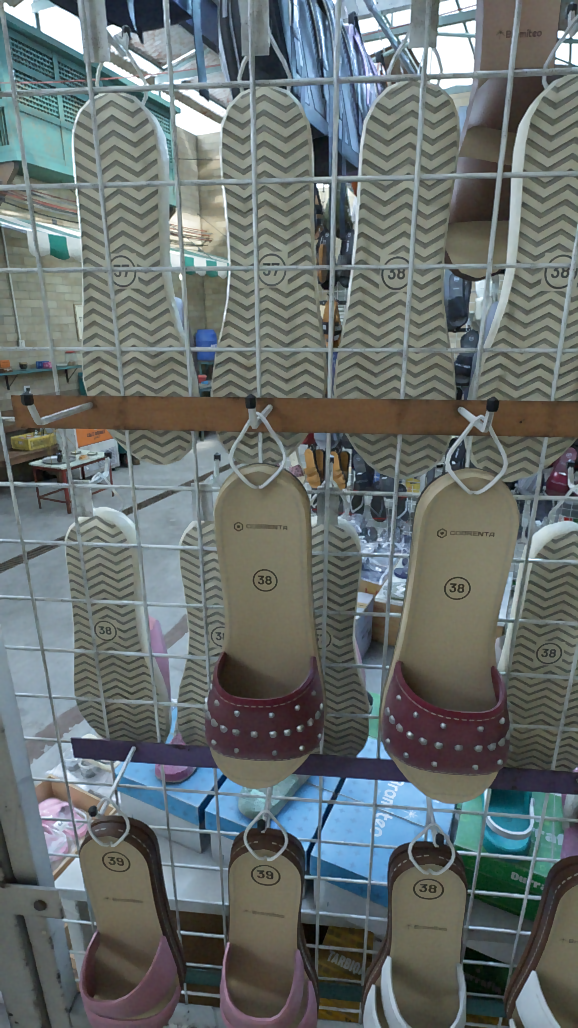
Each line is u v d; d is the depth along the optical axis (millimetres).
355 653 482
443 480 333
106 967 524
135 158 365
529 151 343
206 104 8341
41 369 5982
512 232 368
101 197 351
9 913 546
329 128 1512
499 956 786
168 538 4684
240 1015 436
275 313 390
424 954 472
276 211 368
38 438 5885
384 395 403
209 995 627
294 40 1307
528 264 344
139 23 974
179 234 354
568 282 343
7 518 5159
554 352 360
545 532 439
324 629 444
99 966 523
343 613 441
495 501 330
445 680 382
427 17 304
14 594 3736
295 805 664
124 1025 483
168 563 4205
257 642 383
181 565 466
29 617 3448
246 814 642
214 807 662
